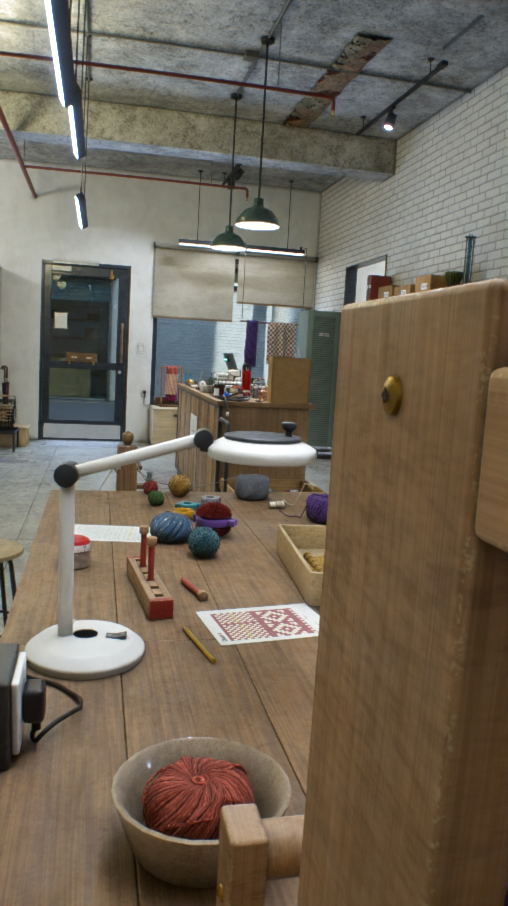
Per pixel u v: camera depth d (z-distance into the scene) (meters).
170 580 1.389
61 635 1.012
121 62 5.324
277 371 4.559
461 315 0.168
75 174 8.514
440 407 0.178
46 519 1.815
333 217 8.730
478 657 0.168
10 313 8.579
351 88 5.606
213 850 0.555
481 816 0.175
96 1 4.363
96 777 0.728
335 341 8.373
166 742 0.695
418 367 0.190
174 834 0.585
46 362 8.763
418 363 0.190
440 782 0.172
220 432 4.342
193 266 8.963
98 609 1.210
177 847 0.554
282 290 9.258
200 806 0.593
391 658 0.202
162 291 8.918
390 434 0.208
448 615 0.170
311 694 0.944
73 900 0.557
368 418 0.225
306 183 8.807
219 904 0.454
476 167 5.367
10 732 0.734
